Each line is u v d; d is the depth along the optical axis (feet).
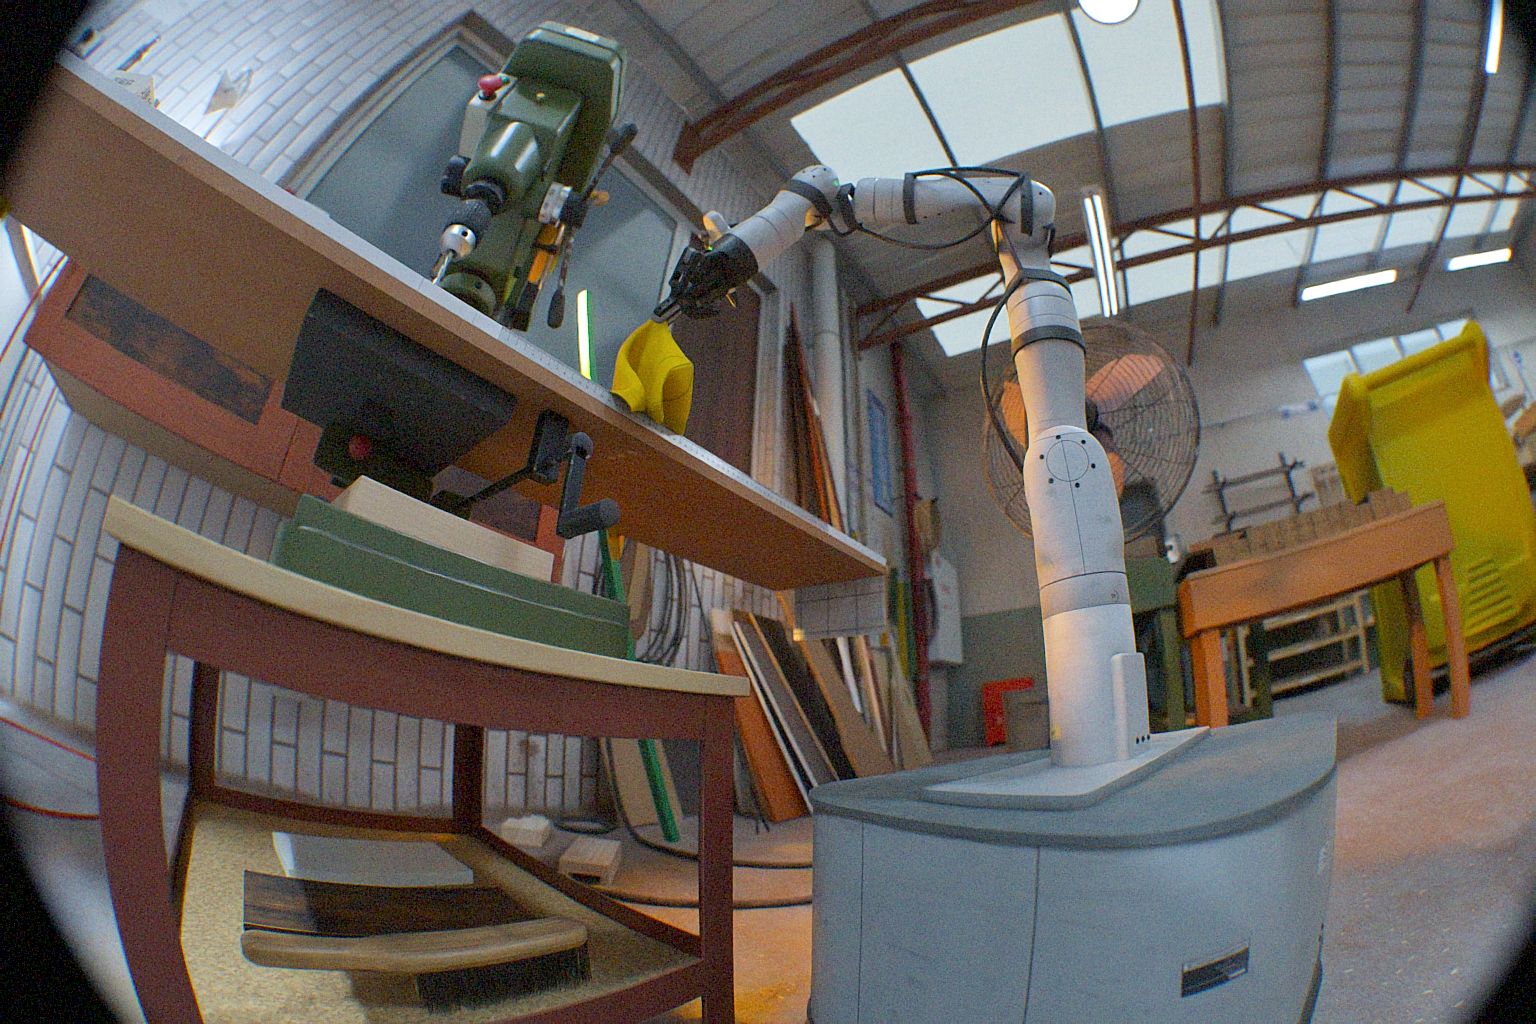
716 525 2.604
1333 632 8.502
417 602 0.871
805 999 1.402
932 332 15.517
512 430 1.730
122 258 0.515
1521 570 1.648
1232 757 0.914
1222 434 12.253
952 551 16.178
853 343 13.416
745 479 2.318
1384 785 1.596
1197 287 10.388
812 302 11.995
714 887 1.214
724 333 9.197
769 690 5.983
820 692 8.057
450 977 0.684
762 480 9.010
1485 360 2.193
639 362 2.123
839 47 7.157
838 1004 0.943
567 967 0.925
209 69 1.438
